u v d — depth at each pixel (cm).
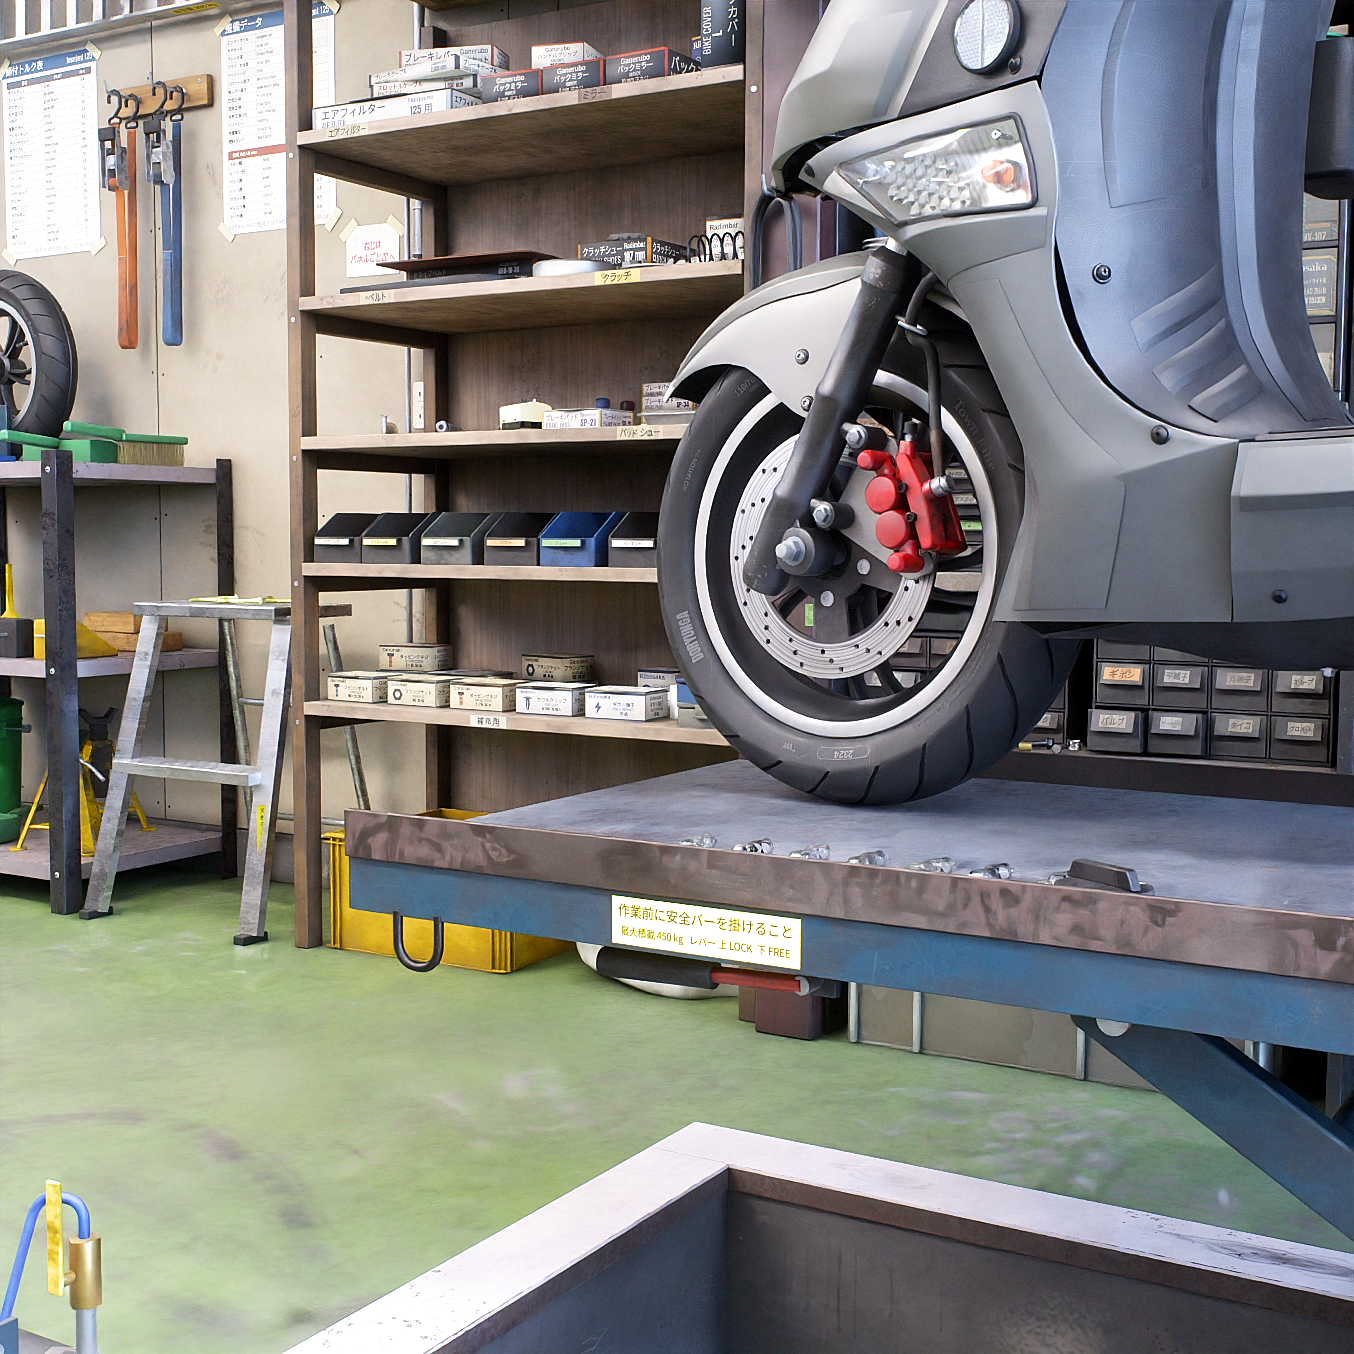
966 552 240.1
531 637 321.4
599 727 266.7
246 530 357.6
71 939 307.5
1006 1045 235.8
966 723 147.7
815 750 157.7
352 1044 244.9
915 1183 193.1
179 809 372.5
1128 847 138.8
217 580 362.6
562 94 262.9
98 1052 240.5
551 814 154.0
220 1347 153.4
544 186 313.7
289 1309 161.0
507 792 326.4
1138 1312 175.9
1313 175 138.1
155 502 370.5
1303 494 114.1
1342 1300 165.3
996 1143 206.0
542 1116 214.9
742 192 293.5
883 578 152.3
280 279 348.6
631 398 307.1
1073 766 173.4
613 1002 267.5
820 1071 233.4
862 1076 231.4
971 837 143.1
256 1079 228.9
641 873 123.7
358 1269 169.9
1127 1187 192.2
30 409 358.8
